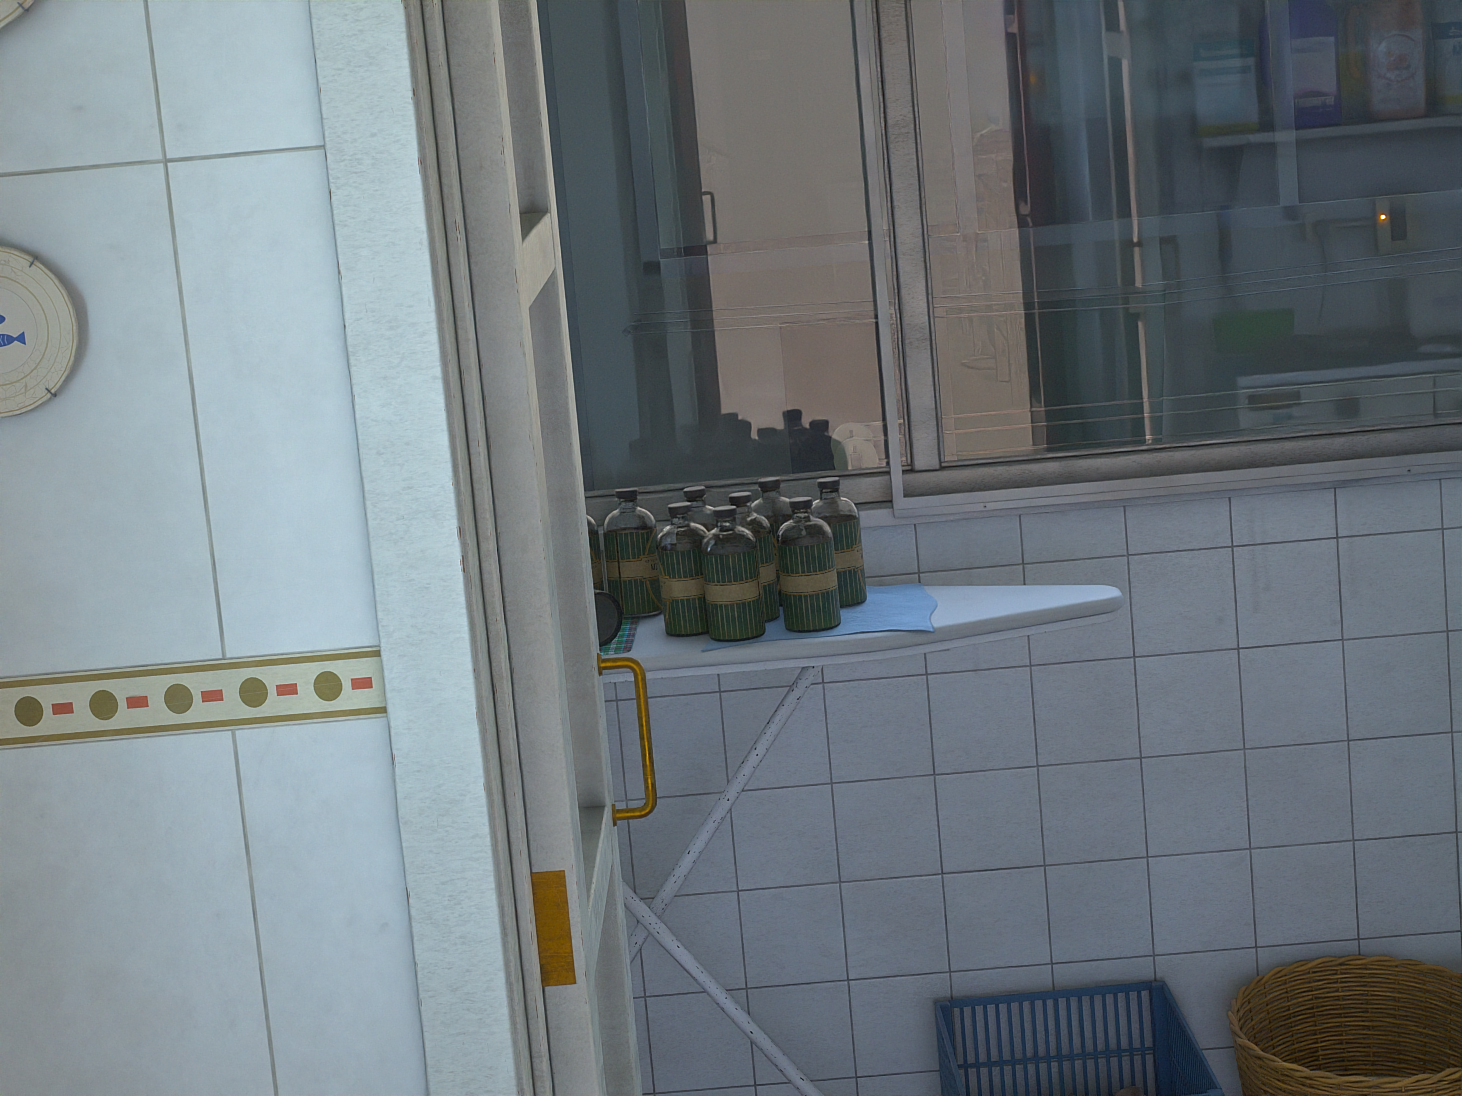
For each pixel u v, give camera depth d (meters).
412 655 2.168
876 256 4.341
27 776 2.199
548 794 2.331
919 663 4.478
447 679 2.171
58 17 2.102
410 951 2.221
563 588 2.652
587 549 2.768
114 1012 2.230
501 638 2.233
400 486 2.146
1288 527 4.439
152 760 2.196
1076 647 4.472
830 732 4.497
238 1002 2.228
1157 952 4.555
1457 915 4.542
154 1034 2.233
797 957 4.560
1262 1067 4.463
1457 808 4.513
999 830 4.523
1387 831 4.520
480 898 2.200
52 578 2.173
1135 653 4.473
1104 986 4.532
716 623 4.058
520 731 2.322
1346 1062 4.536
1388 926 4.546
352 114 2.100
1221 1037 4.578
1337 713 4.488
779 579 4.241
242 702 2.187
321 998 2.228
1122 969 4.560
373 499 2.148
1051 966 4.560
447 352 2.142
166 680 2.185
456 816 2.189
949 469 4.467
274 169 2.120
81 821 2.205
